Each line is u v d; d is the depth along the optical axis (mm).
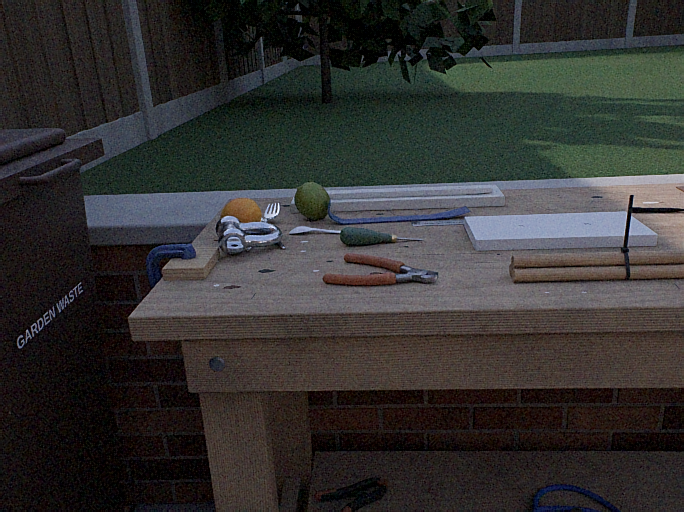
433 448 1535
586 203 1109
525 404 1479
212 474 898
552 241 894
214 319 744
